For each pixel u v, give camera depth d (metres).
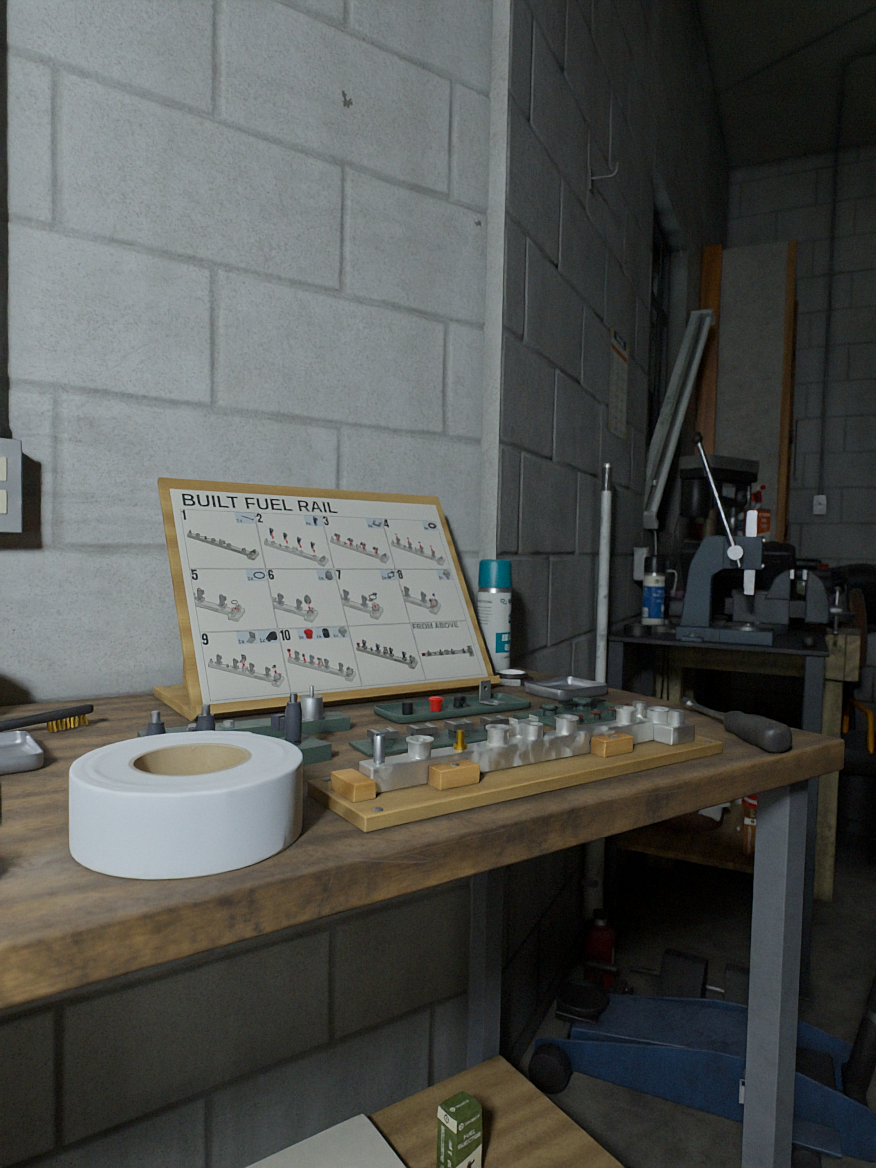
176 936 0.434
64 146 0.956
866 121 3.985
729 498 2.872
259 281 1.108
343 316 1.187
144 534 1.034
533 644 1.554
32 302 0.944
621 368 2.166
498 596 1.232
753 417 3.577
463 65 1.291
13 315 0.933
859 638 2.267
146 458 1.030
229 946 1.134
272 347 1.124
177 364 1.047
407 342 1.256
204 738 0.588
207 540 0.973
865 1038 1.375
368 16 1.185
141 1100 1.071
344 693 0.958
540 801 0.620
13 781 0.641
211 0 1.049
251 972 1.156
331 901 0.490
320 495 1.105
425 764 0.617
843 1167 1.338
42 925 0.403
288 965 1.191
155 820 0.457
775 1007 0.865
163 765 0.560
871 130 4.068
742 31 3.321
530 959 1.624
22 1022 0.979
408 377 1.261
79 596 0.992
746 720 0.824
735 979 1.764
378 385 1.229
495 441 1.344
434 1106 1.210
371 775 0.589
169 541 0.945
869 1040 1.371
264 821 0.489
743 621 2.184
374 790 0.580
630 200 2.188
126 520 1.020
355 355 1.203
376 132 1.203
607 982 1.829
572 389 1.734
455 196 1.295
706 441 3.599
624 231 2.144
